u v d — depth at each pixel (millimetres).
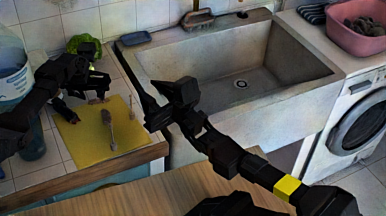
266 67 1978
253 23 1782
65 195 1197
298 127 1612
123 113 1327
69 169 1151
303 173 2086
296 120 1564
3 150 698
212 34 1710
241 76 1929
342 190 666
